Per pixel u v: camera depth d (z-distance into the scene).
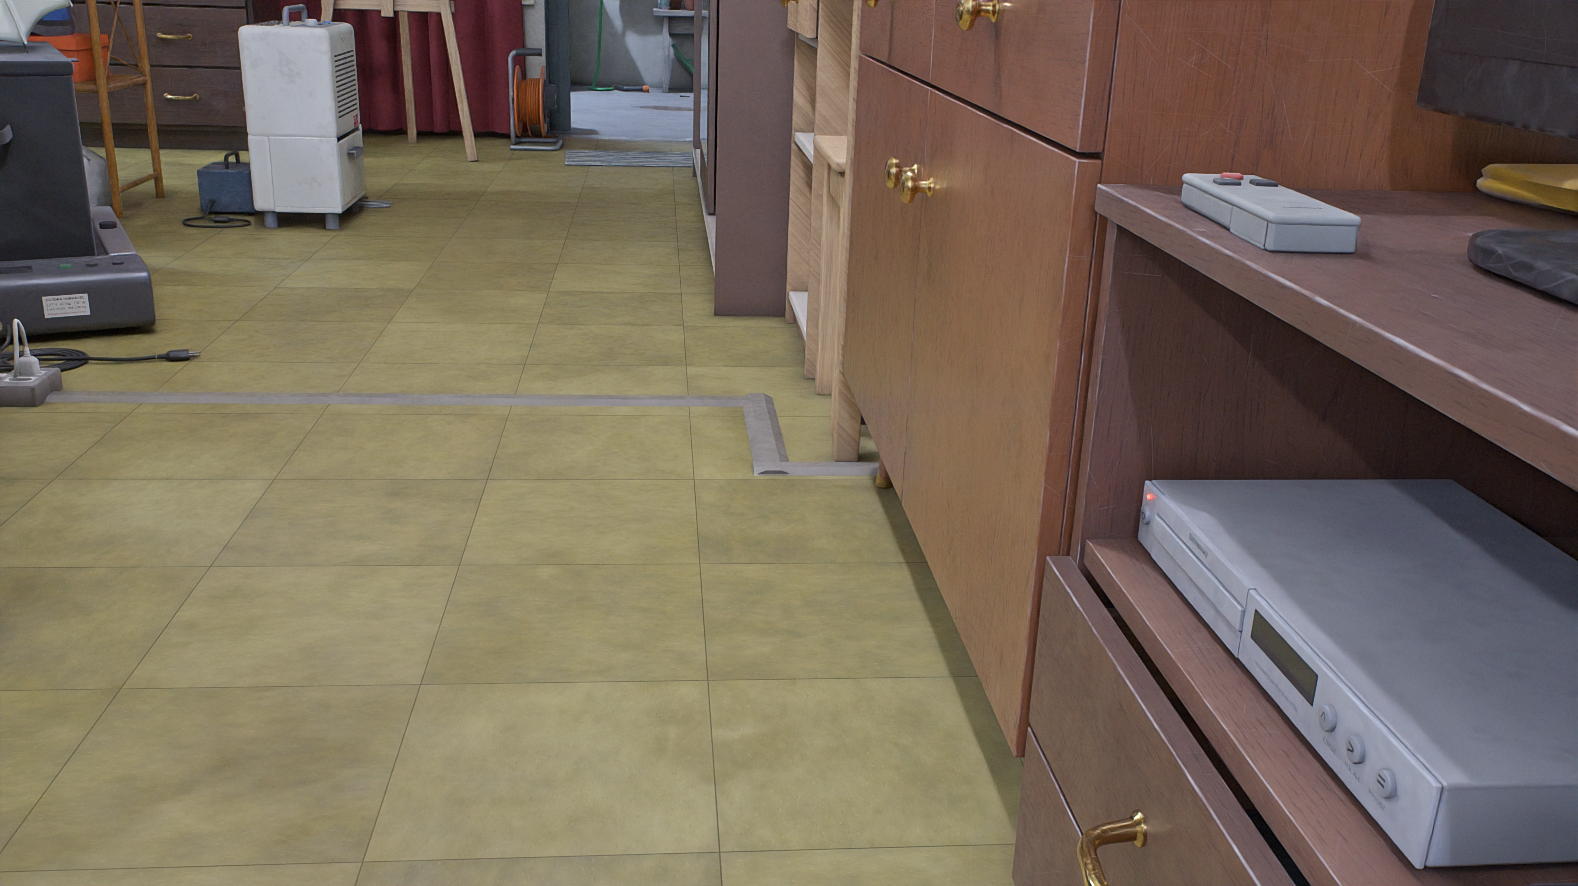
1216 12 0.871
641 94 7.617
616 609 1.615
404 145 5.306
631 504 1.926
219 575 1.661
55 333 2.579
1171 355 0.906
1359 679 0.662
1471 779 0.582
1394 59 0.892
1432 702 0.644
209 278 3.110
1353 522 0.855
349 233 3.653
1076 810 0.891
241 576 1.661
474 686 1.434
